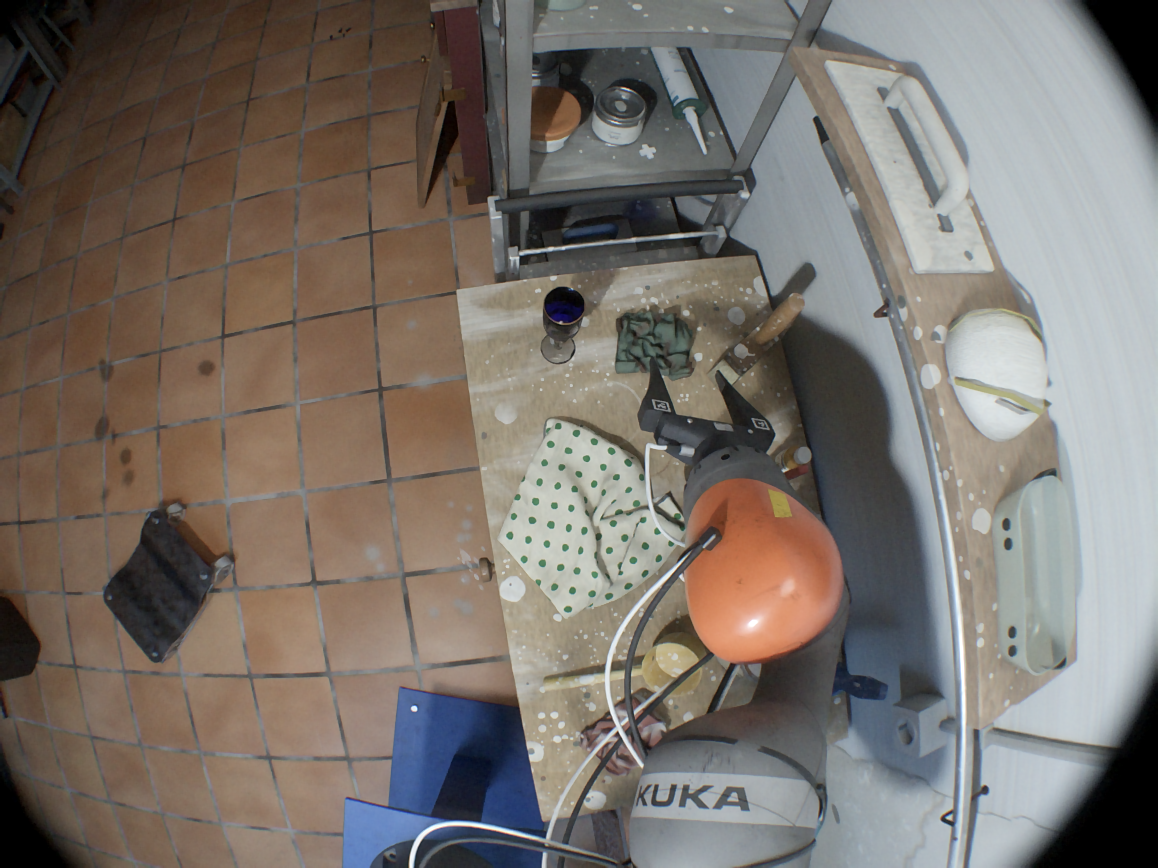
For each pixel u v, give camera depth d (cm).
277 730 145.5
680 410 91.4
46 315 175.3
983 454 39.3
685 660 79.7
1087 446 35.7
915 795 58.7
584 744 77.9
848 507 82.7
